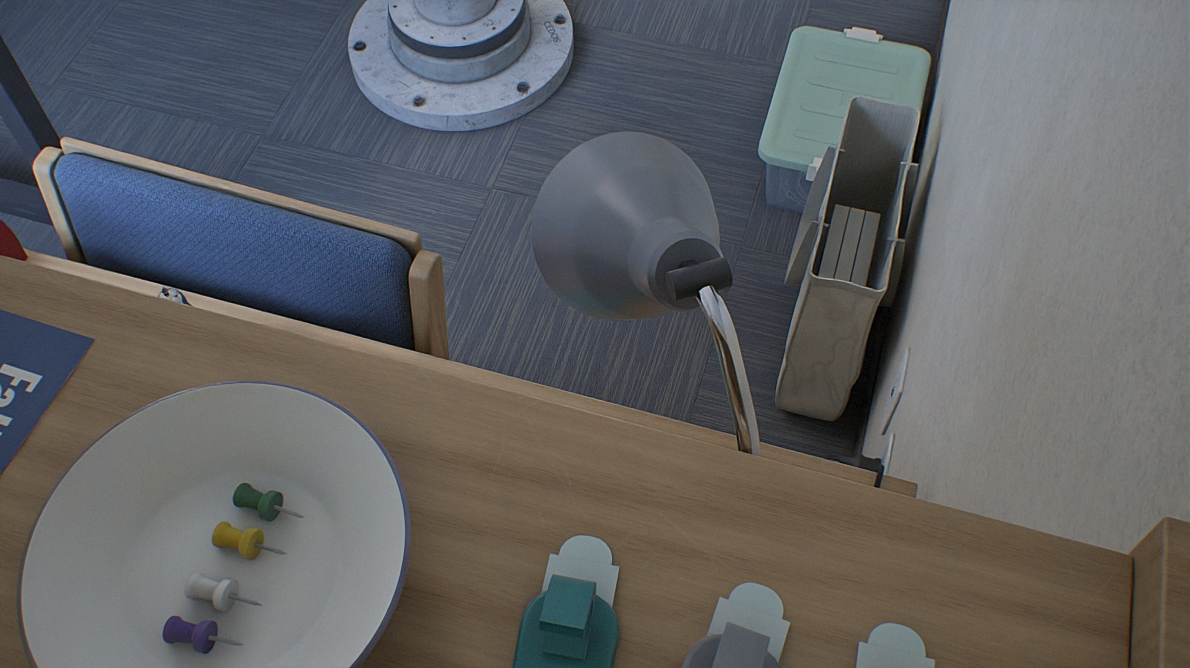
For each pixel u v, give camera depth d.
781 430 1.899
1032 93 0.983
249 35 2.471
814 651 0.318
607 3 2.502
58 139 1.789
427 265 1.102
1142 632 0.311
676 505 0.343
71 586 0.316
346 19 2.493
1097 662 0.314
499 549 0.337
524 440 0.357
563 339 2.011
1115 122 0.657
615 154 0.739
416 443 0.357
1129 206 0.582
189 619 0.319
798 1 2.491
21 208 1.934
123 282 1.149
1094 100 0.728
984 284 0.983
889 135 1.811
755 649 0.292
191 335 0.382
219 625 0.318
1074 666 0.314
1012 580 0.328
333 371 0.373
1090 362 0.581
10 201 1.928
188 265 1.190
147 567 0.328
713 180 2.209
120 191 1.156
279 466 0.342
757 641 0.294
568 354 1.993
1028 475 0.653
